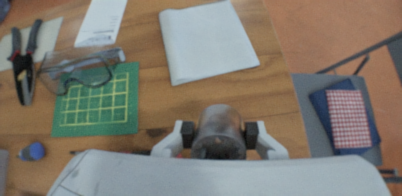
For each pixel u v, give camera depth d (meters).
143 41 0.367
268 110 0.290
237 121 0.150
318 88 0.597
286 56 1.156
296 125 0.275
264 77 0.311
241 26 0.352
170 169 0.106
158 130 0.297
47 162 0.292
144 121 0.305
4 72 0.392
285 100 0.292
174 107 0.309
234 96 0.305
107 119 0.310
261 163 0.103
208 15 0.368
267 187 0.089
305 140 0.264
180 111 0.305
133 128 0.300
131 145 0.292
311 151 0.523
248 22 0.359
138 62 0.346
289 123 0.277
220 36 0.346
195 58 0.333
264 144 0.129
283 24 1.254
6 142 0.315
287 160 0.102
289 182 0.089
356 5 1.272
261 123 0.144
